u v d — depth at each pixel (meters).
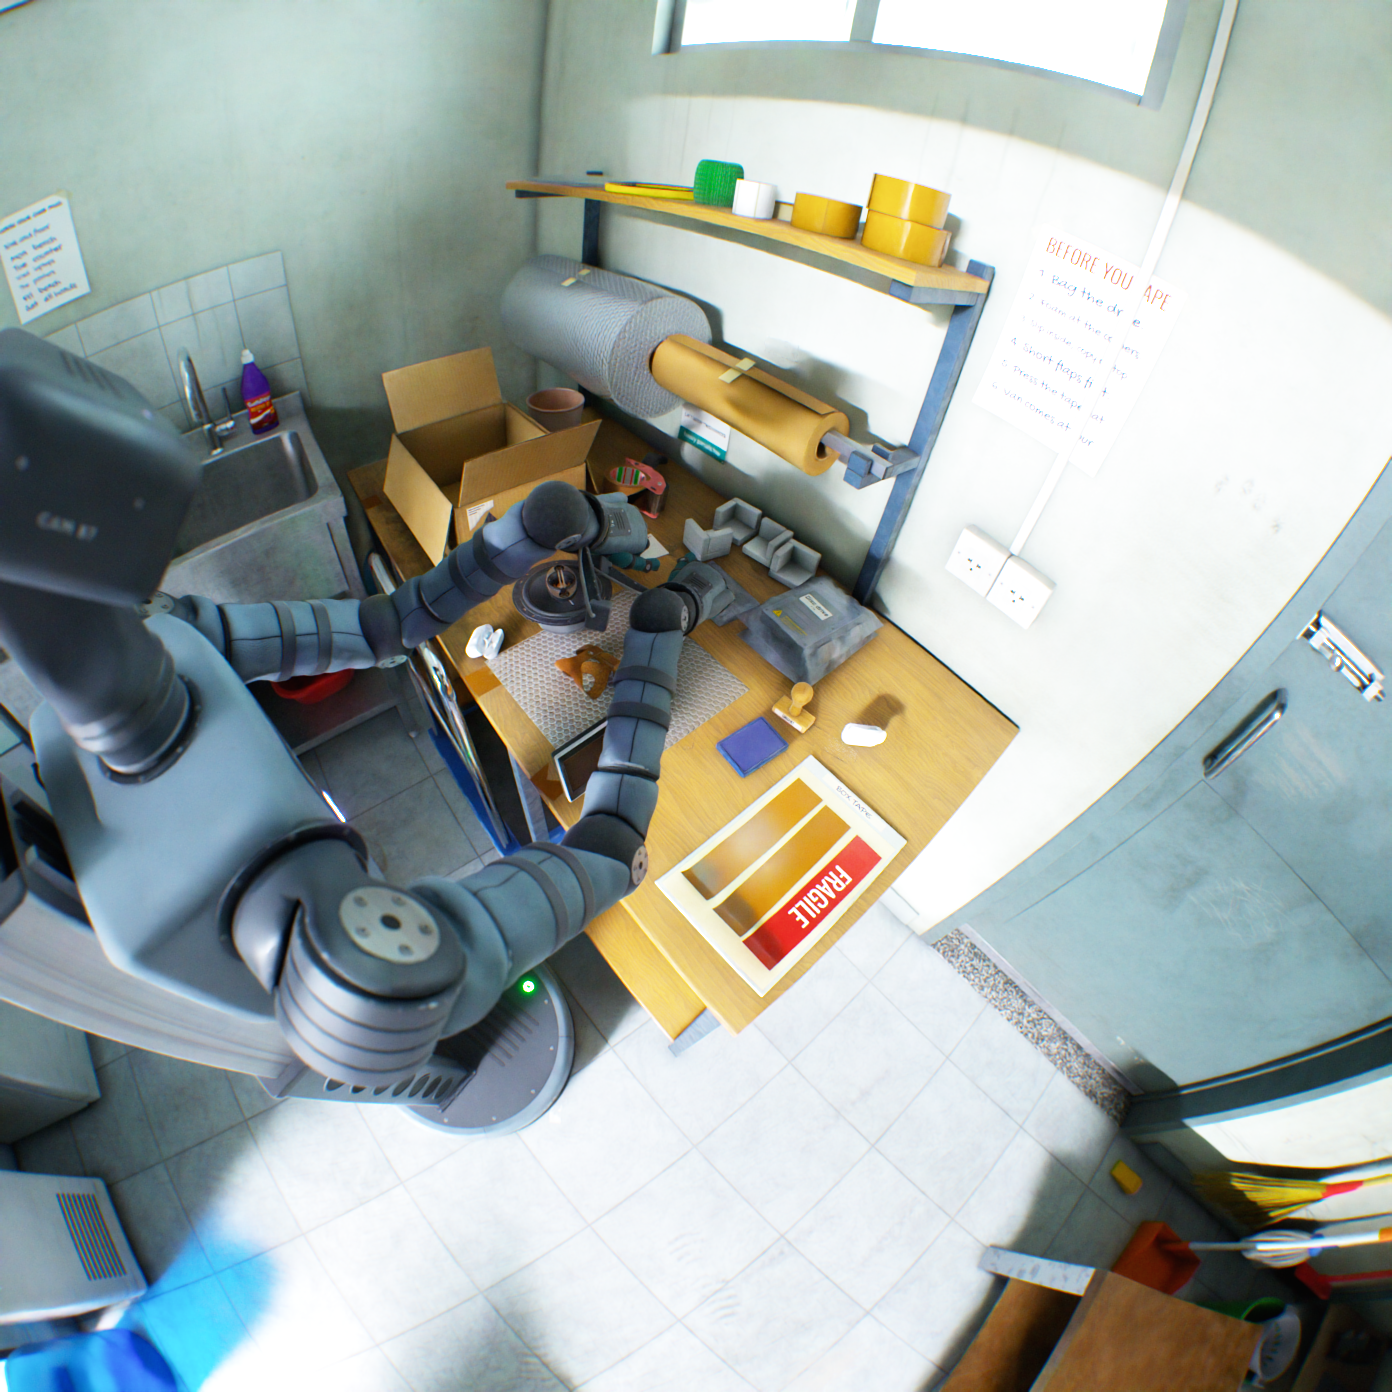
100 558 0.134
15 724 0.676
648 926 0.639
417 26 0.776
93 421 0.114
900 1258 0.822
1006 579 0.817
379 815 1.439
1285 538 0.480
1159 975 0.924
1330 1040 0.576
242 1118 0.818
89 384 0.129
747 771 0.793
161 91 0.515
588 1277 0.764
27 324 0.598
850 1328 0.703
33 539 0.107
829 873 0.706
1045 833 0.963
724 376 0.833
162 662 0.224
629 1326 0.692
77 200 0.534
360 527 1.637
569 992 1.217
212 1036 0.291
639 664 0.566
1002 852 1.069
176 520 0.158
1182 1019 0.891
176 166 0.658
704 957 0.621
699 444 1.281
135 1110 0.716
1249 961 0.733
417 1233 0.761
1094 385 0.603
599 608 0.544
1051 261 0.570
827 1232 0.874
